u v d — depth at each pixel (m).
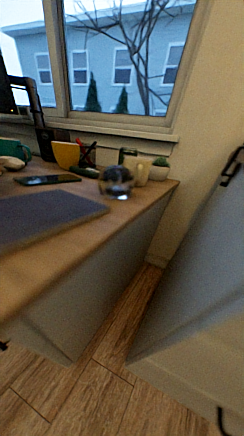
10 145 0.455
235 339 0.119
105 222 0.231
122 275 0.527
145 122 0.672
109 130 0.591
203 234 0.343
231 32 0.368
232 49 0.382
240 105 0.433
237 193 0.247
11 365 0.506
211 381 0.204
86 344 0.548
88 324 0.414
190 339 0.154
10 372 0.492
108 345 0.588
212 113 0.467
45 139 0.574
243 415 0.238
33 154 0.747
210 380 0.203
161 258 0.944
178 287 0.308
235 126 0.463
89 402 0.456
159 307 0.405
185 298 0.224
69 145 0.477
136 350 0.404
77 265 0.163
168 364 0.244
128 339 0.614
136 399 0.472
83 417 0.430
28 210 0.212
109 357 0.556
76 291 0.226
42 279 0.129
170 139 0.522
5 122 0.823
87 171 0.467
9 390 0.458
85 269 0.216
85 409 0.443
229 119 0.459
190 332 0.155
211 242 0.245
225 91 0.429
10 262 0.141
